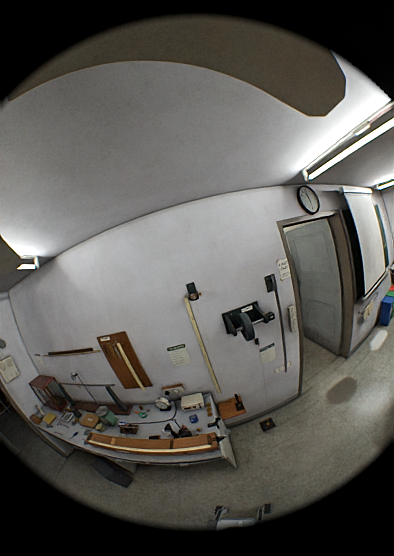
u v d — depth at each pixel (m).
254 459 0.590
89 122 0.199
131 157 0.425
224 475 0.476
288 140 0.463
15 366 0.623
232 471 0.509
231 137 0.447
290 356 1.129
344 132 0.283
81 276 0.994
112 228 1.000
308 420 0.773
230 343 1.083
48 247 0.747
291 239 2.099
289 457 0.450
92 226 0.827
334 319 1.476
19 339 0.885
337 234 1.230
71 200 0.486
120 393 1.041
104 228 0.942
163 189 0.749
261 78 0.063
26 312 0.945
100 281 1.007
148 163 0.496
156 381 1.058
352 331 1.196
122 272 1.016
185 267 1.043
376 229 1.049
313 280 1.829
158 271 1.033
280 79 0.057
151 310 1.038
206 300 1.060
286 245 1.083
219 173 0.732
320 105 0.080
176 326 1.053
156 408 0.980
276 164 0.704
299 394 1.168
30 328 0.953
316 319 1.885
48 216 0.477
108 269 1.009
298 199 1.073
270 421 0.997
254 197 1.058
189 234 1.038
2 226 0.269
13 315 0.909
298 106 0.099
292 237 2.059
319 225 1.439
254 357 1.102
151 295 1.035
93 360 1.017
